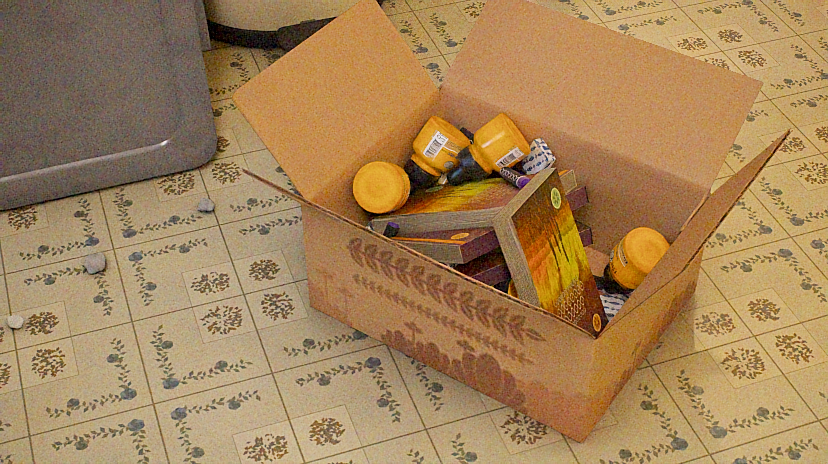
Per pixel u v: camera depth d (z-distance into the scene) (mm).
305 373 1182
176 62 1352
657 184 1205
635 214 1244
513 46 1290
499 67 1287
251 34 1590
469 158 1246
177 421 1138
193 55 1355
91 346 1209
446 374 1178
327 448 1114
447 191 1256
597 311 1179
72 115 1344
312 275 1216
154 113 1373
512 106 1268
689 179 1182
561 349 1059
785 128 1471
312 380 1175
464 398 1158
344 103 1222
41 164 1355
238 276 1283
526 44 1286
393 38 1282
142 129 1376
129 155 1380
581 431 1106
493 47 1297
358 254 1152
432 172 1278
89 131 1357
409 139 1286
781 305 1247
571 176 1207
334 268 1187
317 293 1228
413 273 1120
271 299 1258
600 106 1235
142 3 1318
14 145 1336
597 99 1239
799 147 1443
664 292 1157
